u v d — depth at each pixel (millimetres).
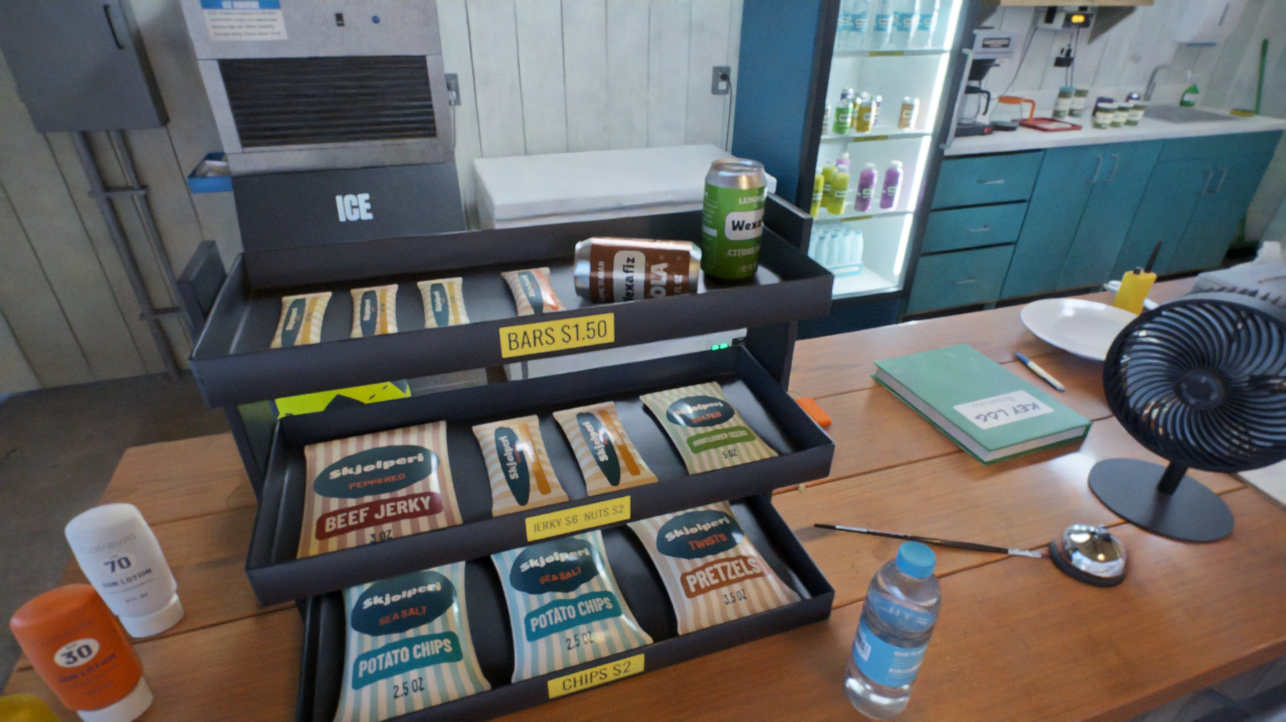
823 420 1093
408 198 2195
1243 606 802
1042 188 3223
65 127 2296
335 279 722
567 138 2982
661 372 864
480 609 774
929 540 877
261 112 2049
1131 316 1368
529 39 2733
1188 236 3752
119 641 626
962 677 716
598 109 2960
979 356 1251
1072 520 924
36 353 2717
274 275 700
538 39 2744
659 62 2947
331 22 1972
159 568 719
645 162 2799
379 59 2059
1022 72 3581
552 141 2964
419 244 733
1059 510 941
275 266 696
